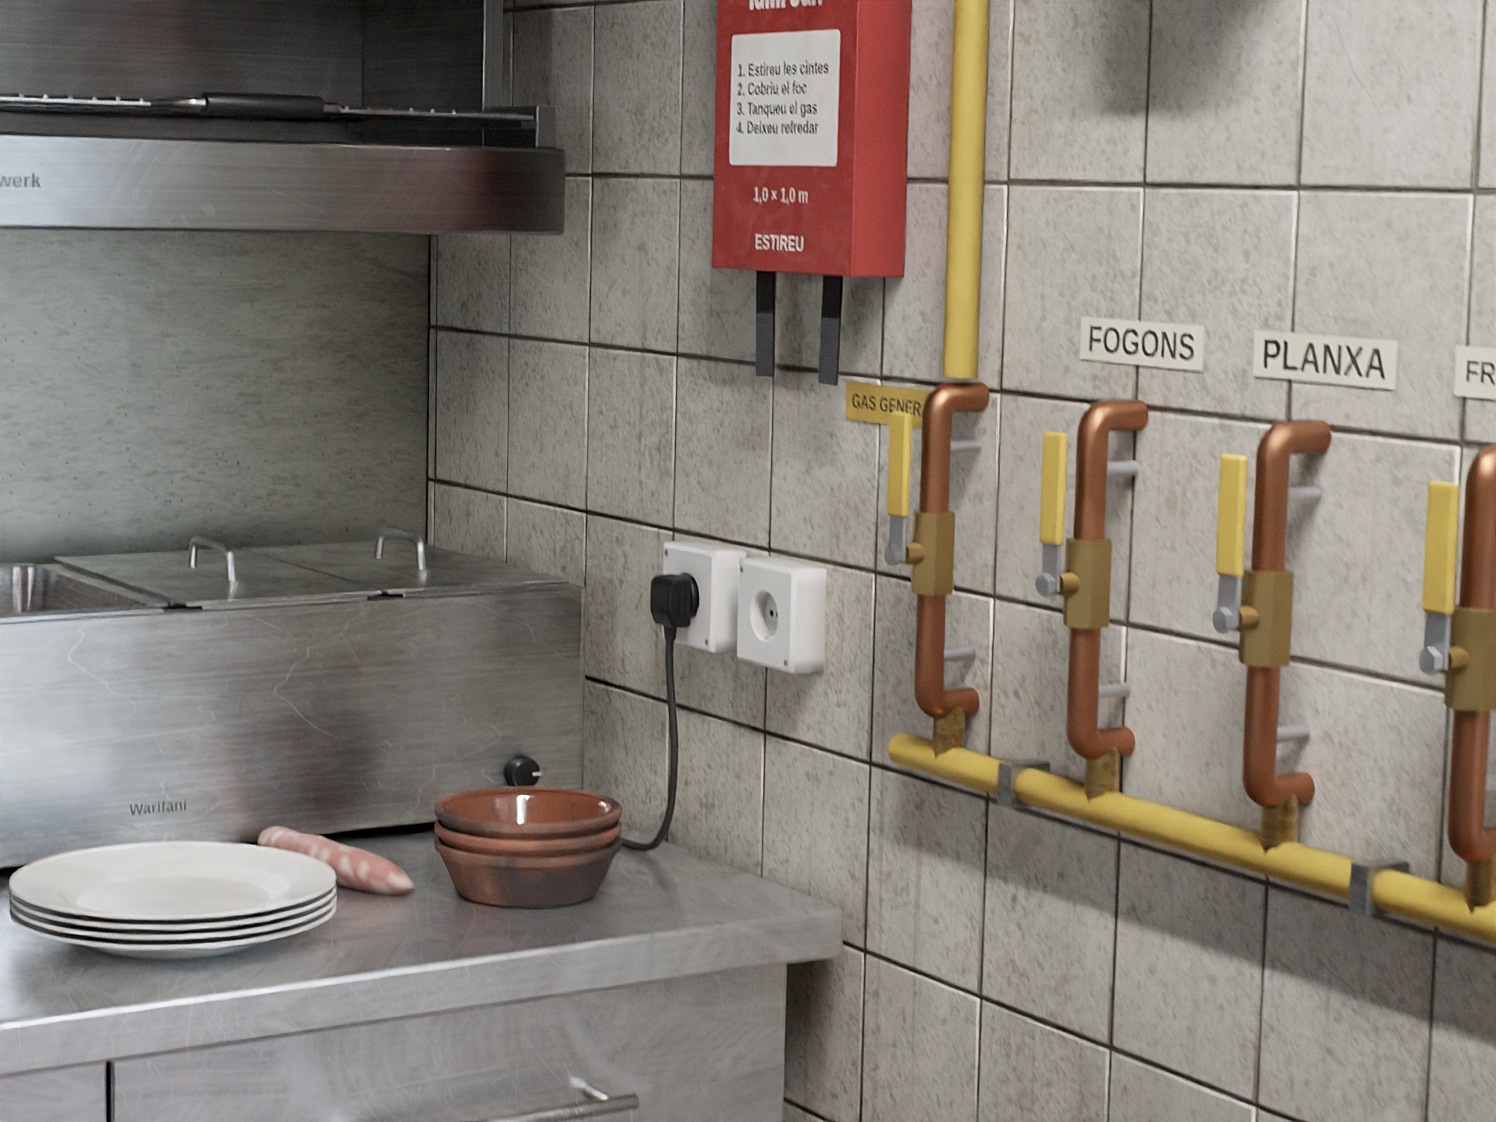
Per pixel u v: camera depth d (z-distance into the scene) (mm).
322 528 2934
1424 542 1841
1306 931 1947
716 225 2415
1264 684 1900
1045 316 2145
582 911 2328
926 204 2260
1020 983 2207
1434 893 1808
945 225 2241
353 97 2862
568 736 2642
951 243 2180
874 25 2243
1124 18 2057
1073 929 2151
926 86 2253
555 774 2640
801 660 2394
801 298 2408
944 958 2286
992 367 2200
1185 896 2046
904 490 2172
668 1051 2320
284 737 2492
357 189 2472
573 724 2644
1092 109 2090
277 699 2485
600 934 2258
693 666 2576
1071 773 2145
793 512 2433
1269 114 1939
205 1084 2108
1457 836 1761
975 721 2238
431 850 2527
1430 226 1824
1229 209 1975
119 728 2411
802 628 2391
